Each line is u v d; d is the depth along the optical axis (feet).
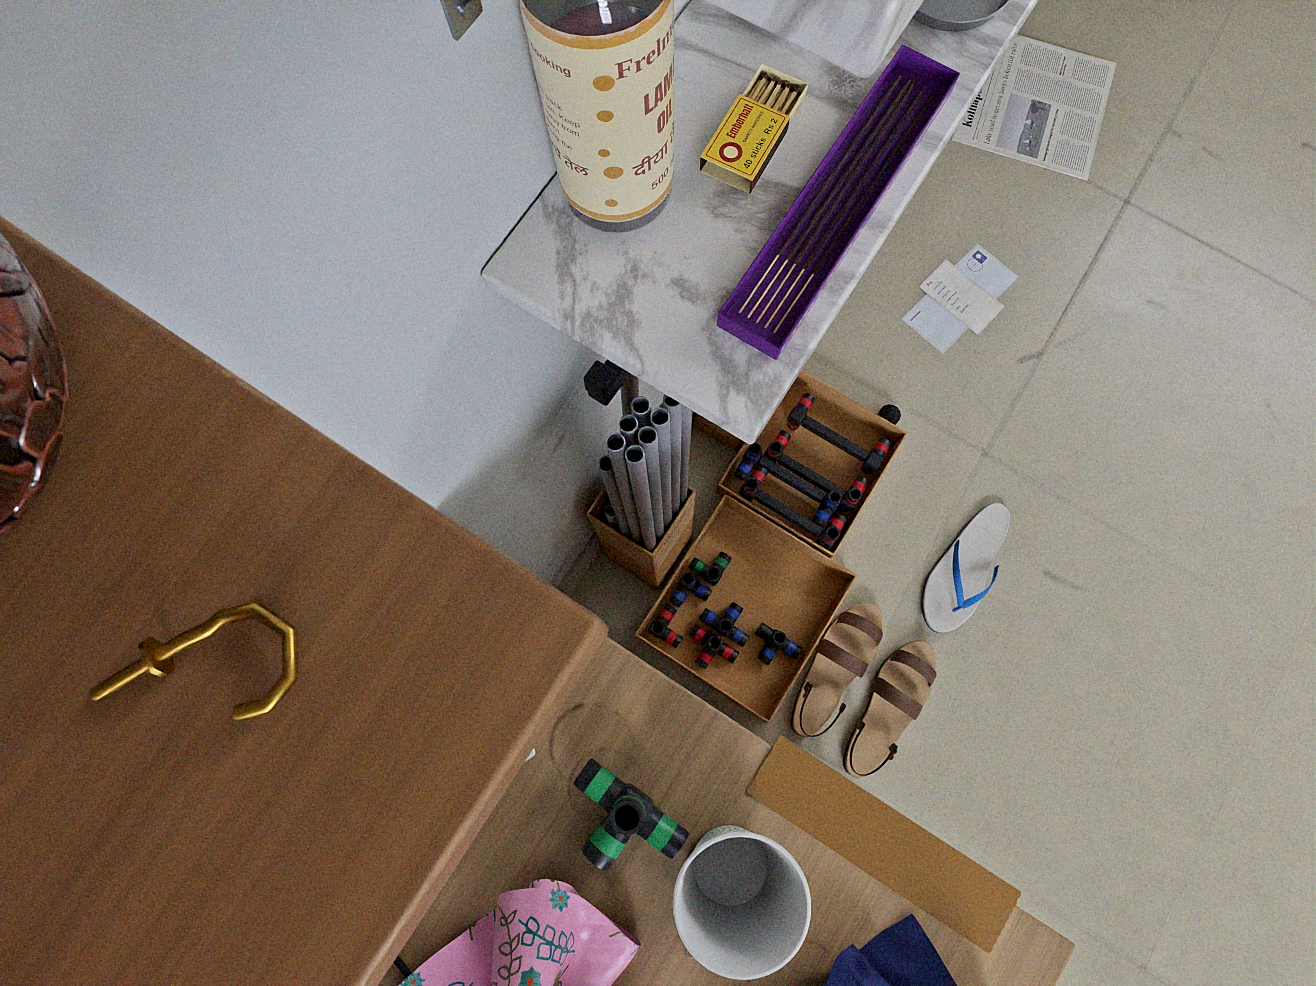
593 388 2.320
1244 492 4.491
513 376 2.086
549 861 1.868
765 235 1.616
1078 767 4.175
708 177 1.652
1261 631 4.306
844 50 0.604
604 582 4.490
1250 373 4.658
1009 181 5.008
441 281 1.518
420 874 0.437
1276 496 4.479
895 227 4.955
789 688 4.131
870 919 1.816
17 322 0.417
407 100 1.157
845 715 4.278
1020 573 4.426
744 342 1.562
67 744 0.459
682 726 1.931
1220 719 4.205
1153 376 4.672
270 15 0.881
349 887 0.436
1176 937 3.962
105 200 0.831
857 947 1.803
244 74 0.895
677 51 1.729
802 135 1.669
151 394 0.510
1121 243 4.883
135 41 0.765
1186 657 4.288
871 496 4.557
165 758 0.456
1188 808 4.106
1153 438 4.583
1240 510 4.467
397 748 0.453
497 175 1.483
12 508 0.431
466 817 0.444
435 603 0.472
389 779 0.449
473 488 2.279
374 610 0.472
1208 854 4.049
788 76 1.658
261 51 0.897
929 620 4.316
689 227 1.626
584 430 2.962
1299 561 4.388
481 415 2.042
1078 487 4.530
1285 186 4.944
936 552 4.469
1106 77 5.153
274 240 1.080
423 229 1.372
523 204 1.630
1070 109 5.103
